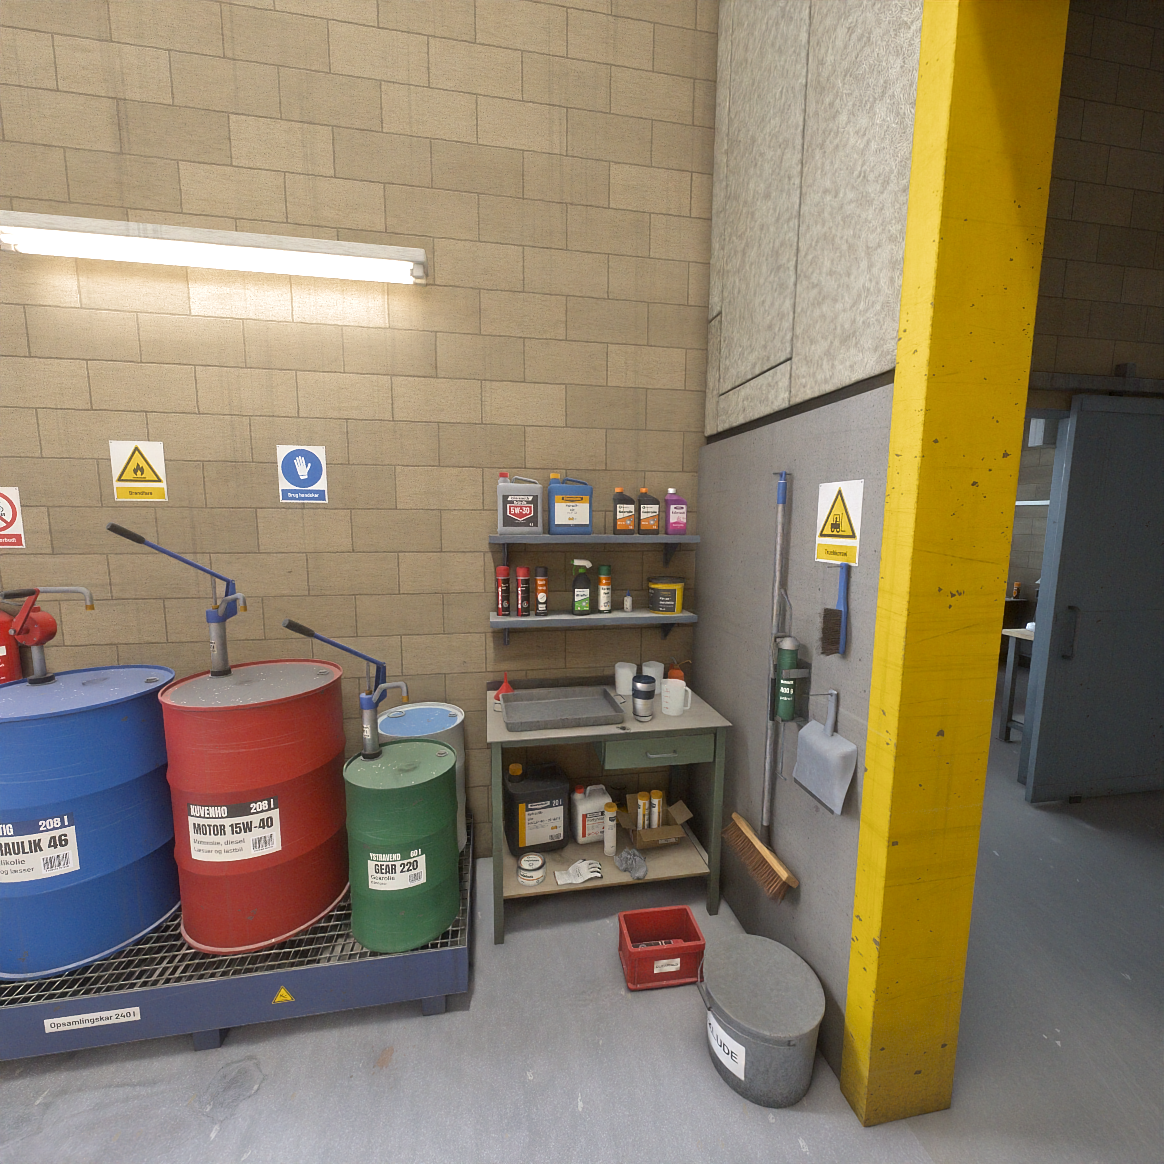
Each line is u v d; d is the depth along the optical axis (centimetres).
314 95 215.2
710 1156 143.5
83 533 220.0
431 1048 172.3
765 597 201.5
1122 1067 167.5
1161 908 236.4
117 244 194.2
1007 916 231.1
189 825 173.3
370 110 219.4
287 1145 145.5
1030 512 615.0
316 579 238.3
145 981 167.0
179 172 210.4
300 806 183.1
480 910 233.0
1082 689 316.2
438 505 243.7
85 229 190.2
